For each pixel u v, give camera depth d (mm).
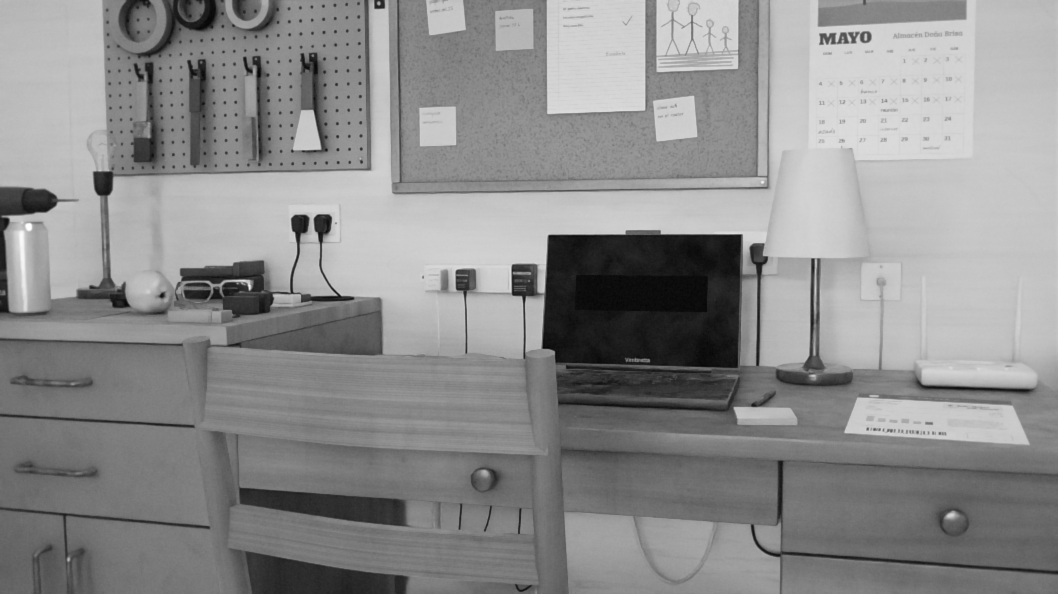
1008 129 1748
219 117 2129
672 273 1670
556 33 1928
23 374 1655
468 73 1984
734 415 1369
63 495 1654
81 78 2237
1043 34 1721
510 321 2017
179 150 2161
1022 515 1187
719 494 1280
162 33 2111
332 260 2109
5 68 2289
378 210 2073
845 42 1804
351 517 1838
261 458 1452
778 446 1236
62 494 1654
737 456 1251
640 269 1685
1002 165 1755
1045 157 1736
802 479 1251
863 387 1585
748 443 1246
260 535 1036
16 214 1784
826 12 1809
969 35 1749
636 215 1933
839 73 1811
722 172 1870
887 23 1783
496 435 914
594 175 1934
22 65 2276
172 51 2147
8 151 2305
